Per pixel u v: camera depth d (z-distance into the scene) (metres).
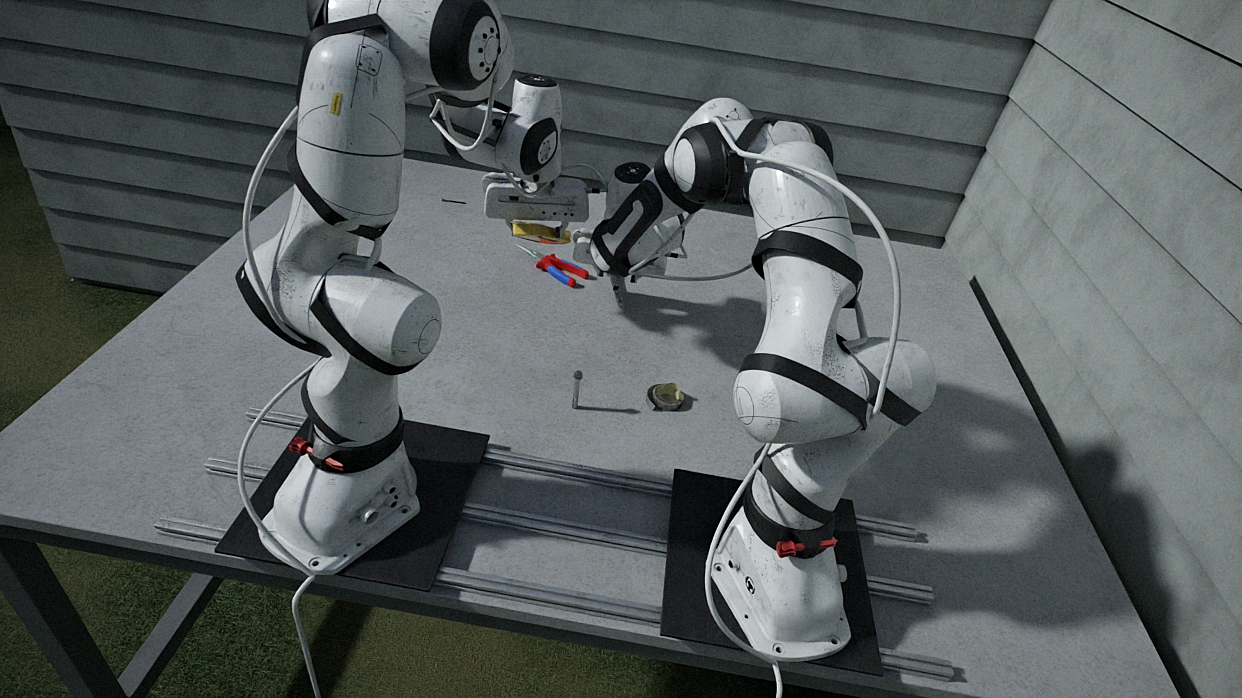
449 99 1.011
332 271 0.816
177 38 2.179
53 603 1.176
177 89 2.276
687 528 1.068
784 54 2.004
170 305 1.375
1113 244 1.448
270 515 0.986
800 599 0.910
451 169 1.998
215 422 1.154
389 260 1.593
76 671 1.262
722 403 1.345
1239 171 1.158
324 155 0.735
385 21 0.755
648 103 2.135
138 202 2.547
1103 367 1.412
